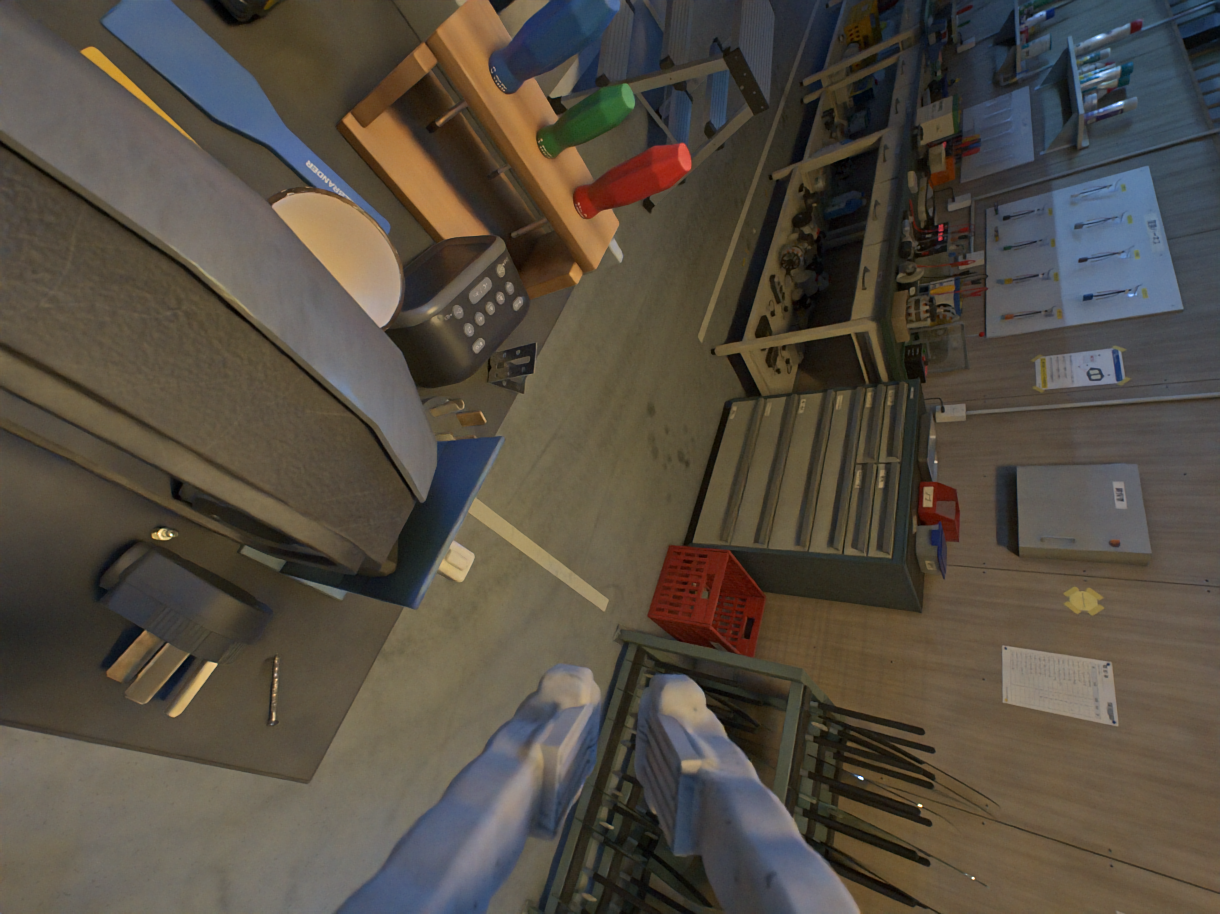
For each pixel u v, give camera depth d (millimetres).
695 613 2137
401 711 1358
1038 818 1662
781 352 3065
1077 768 1678
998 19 4361
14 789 835
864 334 2418
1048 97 3508
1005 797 1728
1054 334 2544
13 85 127
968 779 1802
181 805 1000
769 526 2260
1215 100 2977
